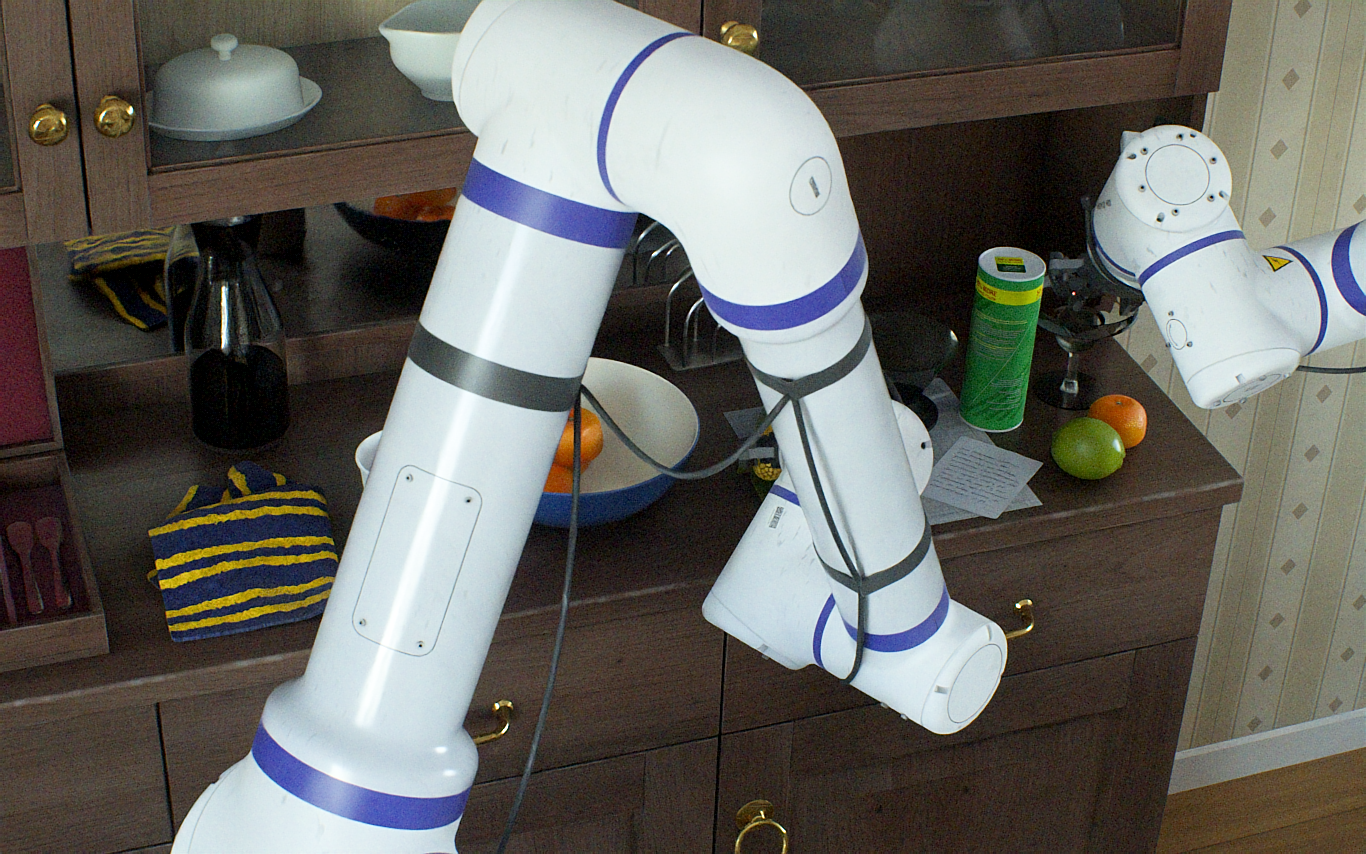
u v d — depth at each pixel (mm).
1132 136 2242
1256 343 2036
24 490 2327
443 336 1623
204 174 2030
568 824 2396
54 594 2194
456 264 1619
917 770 2525
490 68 1600
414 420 1638
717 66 1522
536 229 1592
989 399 2462
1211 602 3179
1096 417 2446
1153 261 2076
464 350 1615
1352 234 2063
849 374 1667
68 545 2256
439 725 1693
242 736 2202
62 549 2251
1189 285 2056
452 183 2113
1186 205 2058
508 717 2268
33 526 2279
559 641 1738
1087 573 2445
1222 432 3018
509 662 2258
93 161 1989
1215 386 2047
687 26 2106
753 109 1500
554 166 1582
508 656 2254
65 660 2130
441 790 1691
